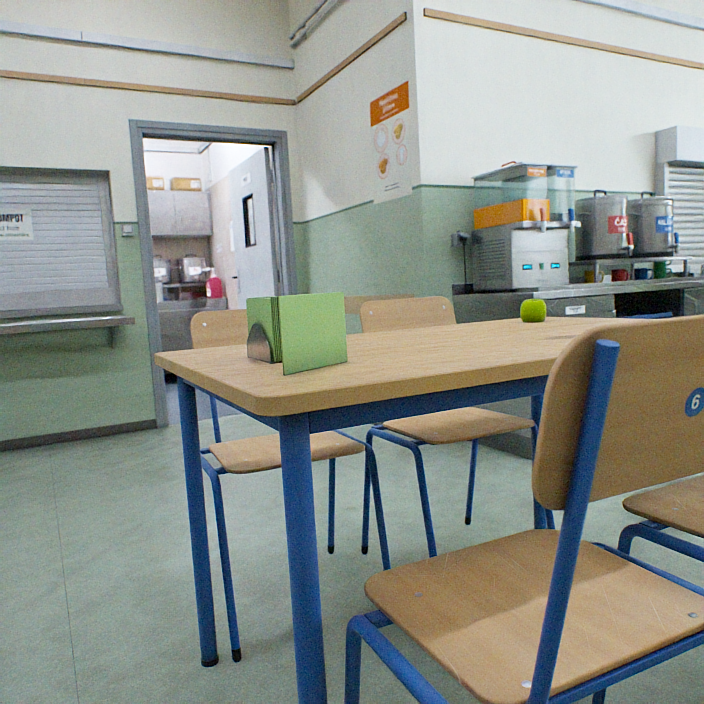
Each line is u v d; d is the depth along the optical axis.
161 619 1.681
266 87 4.421
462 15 3.249
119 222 4.009
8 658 1.536
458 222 3.342
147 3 4.006
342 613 1.658
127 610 1.741
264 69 4.406
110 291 4.162
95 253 4.107
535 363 0.908
